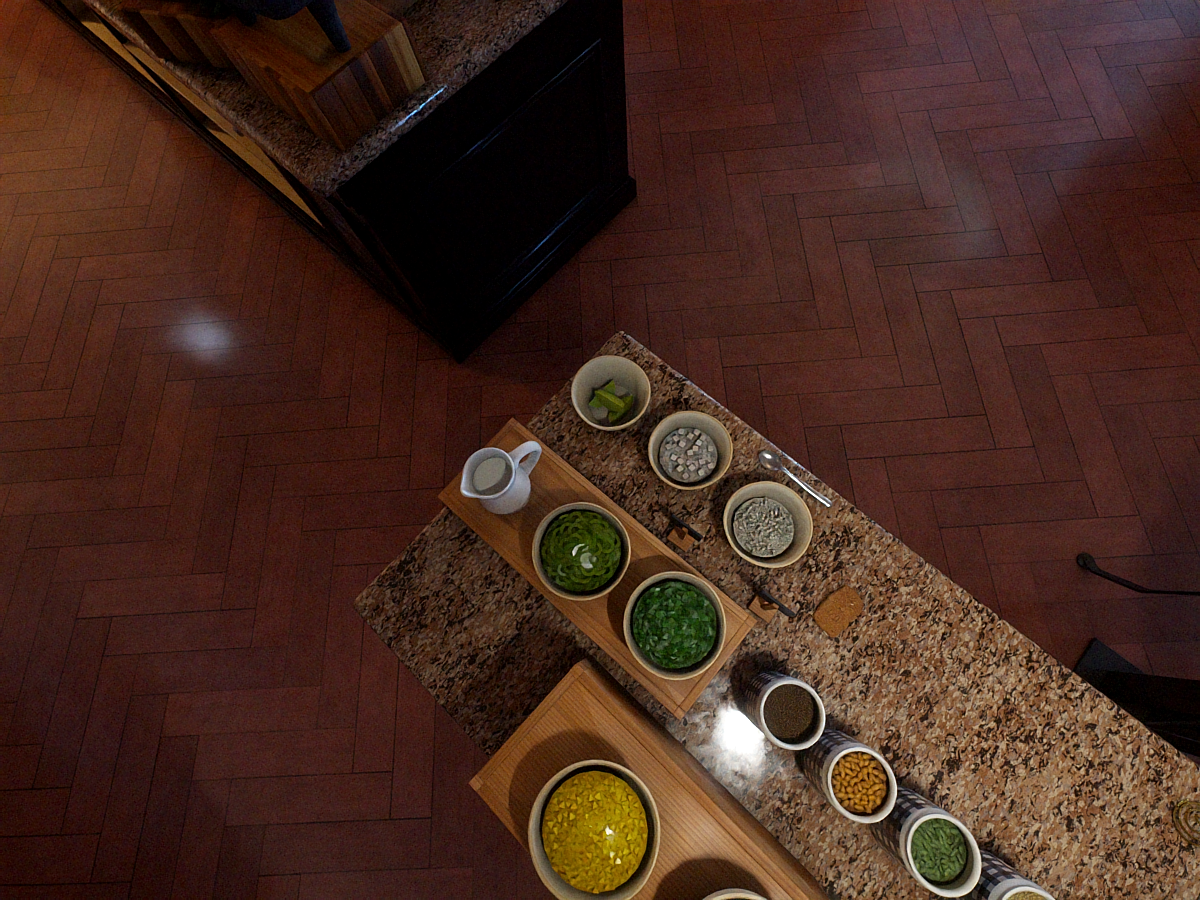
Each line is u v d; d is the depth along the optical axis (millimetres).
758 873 529
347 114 1059
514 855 1485
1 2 2808
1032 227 2000
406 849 1506
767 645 760
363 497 1839
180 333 2096
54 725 1671
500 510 715
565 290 2042
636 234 2101
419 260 1519
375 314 2064
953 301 1926
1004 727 709
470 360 1975
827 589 778
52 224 2309
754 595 782
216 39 1069
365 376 1983
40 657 1739
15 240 2293
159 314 2130
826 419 1820
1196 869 651
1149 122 2111
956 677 731
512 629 789
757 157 2182
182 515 1860
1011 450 1747
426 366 1979
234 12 1033
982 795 688
